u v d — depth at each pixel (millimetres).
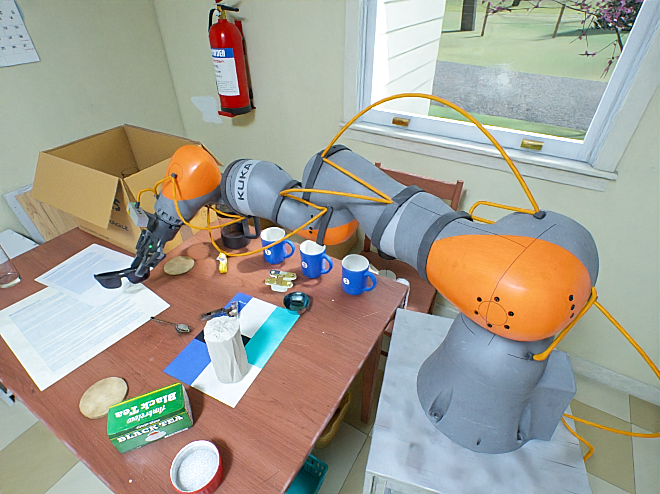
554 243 476
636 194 1216
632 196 1224
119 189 1040
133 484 667
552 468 659
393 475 651
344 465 1379
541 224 502
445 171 1524
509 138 1357
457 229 547
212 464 673
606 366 1603
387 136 1566
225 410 780
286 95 1744
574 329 1591
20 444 1449
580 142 1254
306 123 1768
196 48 1885
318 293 1065
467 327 652
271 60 1686
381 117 1581
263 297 1054
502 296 467
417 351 865
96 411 770
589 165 1249
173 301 1043
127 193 1034
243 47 1723
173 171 893
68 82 1664
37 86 1570
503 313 471
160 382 835
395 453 681
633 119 1107
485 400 636
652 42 1002
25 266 1174
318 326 965
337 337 935
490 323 495
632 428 1484
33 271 1154
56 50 1588
